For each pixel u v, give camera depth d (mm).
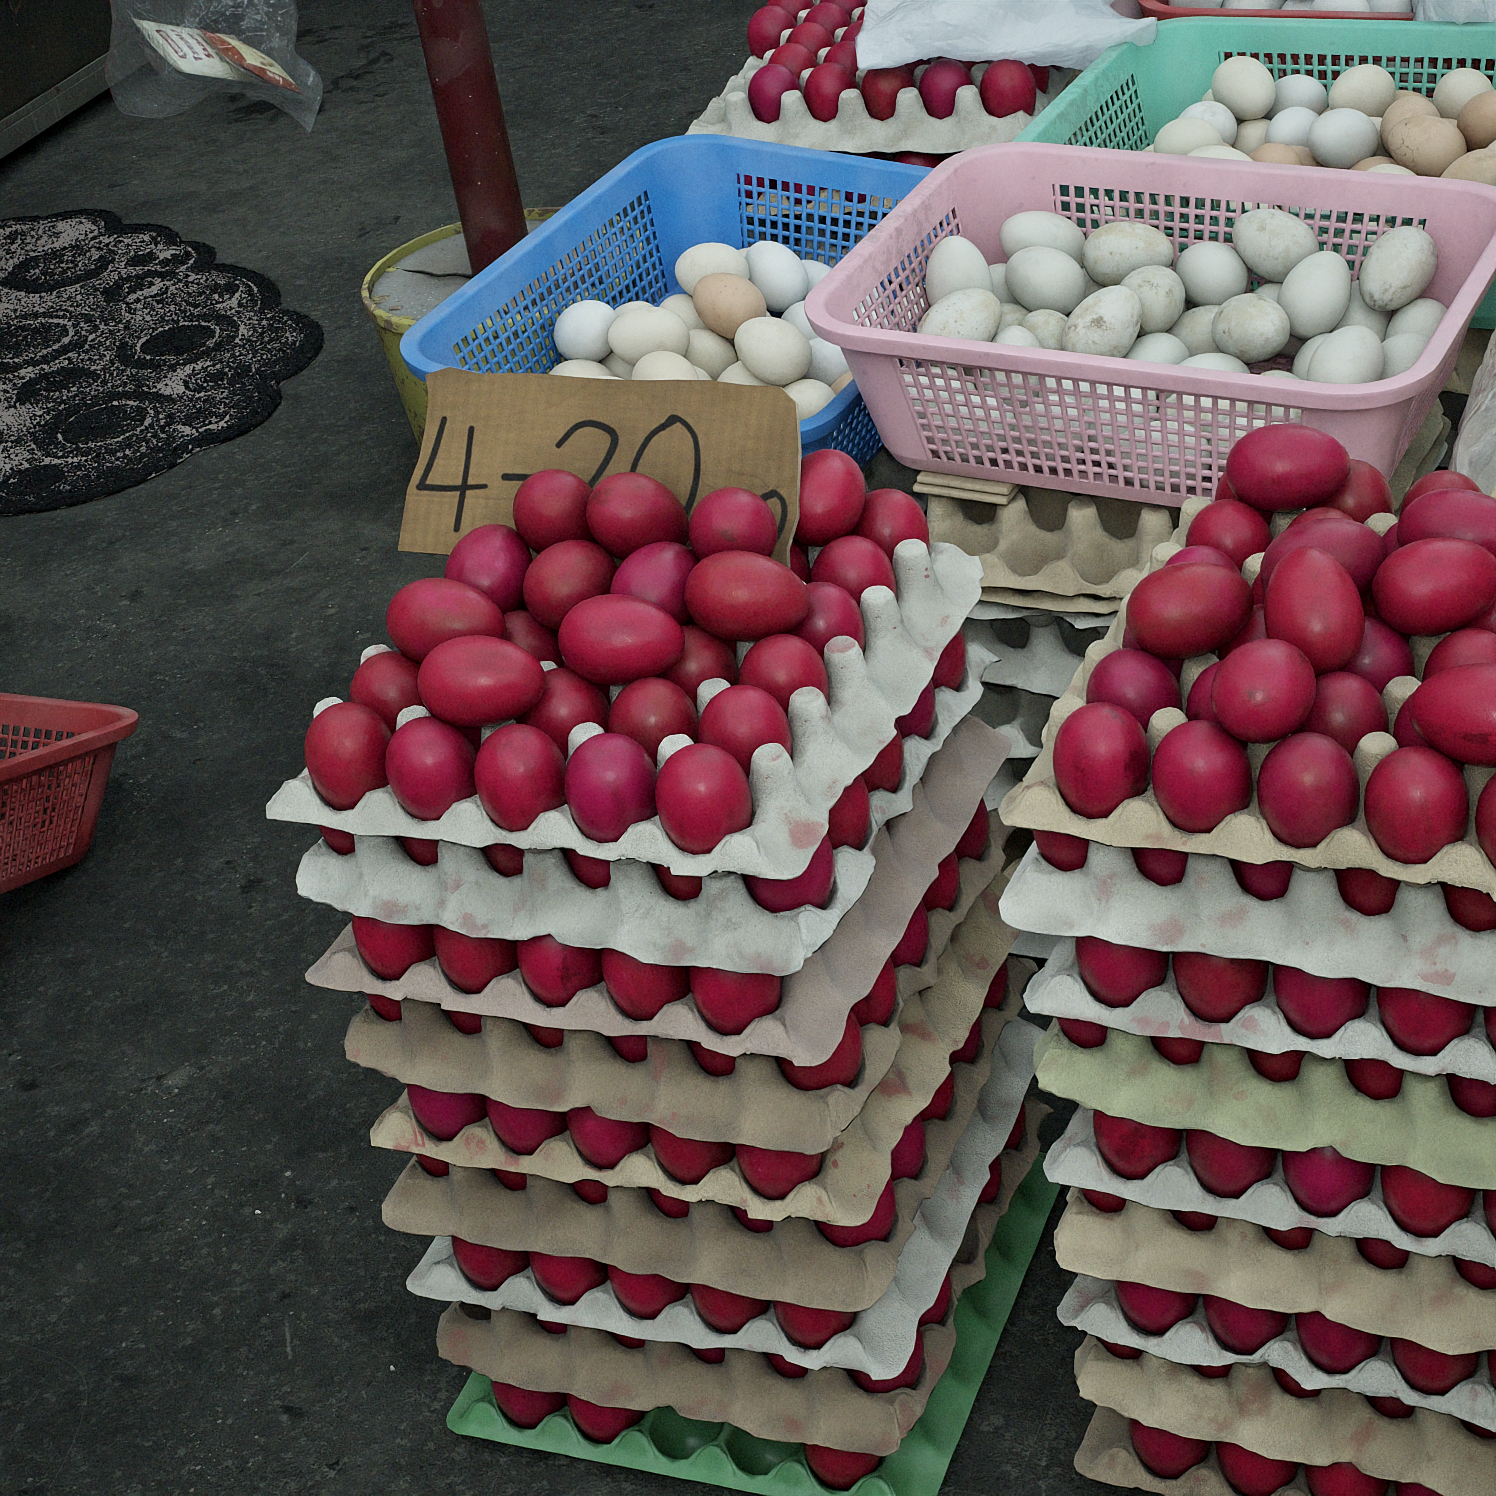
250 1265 1729
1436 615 1219
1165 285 1752
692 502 1398
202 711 2329
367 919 1361
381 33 3877
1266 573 1257
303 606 2462
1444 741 1143
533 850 1296
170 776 2247
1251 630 1254
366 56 3797
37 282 3223
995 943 1514
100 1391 1653
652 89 3505
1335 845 1169
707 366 1947
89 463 2773
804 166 2056
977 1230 1540
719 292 1940
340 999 1953
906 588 1391
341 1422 1602
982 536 1735
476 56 2444
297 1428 1603
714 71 3528
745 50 3581
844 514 1381
